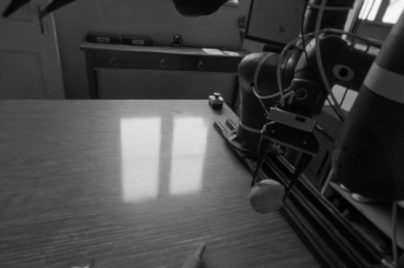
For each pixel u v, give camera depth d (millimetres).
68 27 1946
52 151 900
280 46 833
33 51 1782
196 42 2300
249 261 603
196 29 2243
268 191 560
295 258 626
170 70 2017
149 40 2006
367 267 573
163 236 638
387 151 332
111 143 993
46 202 690
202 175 880
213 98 1441
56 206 682
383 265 583
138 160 914
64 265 542
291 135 555
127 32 2087
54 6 519
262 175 876
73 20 1933
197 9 416
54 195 716
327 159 1795
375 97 326
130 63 1892
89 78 1855
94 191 749
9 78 1831
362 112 346
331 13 597
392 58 303
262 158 588
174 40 2174
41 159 853
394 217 477
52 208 674
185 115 1316
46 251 565
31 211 658
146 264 566
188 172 886
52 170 810
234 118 1358
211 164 946
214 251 616
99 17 1975
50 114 1147
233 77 2592
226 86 2619
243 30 2379
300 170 544
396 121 314
